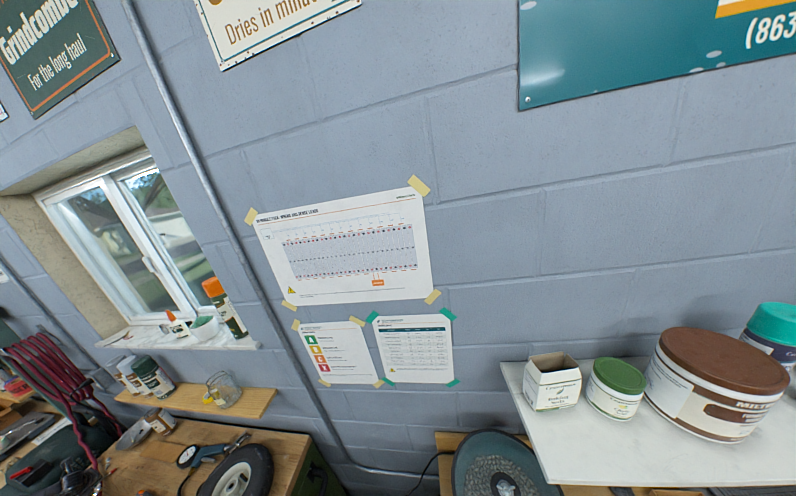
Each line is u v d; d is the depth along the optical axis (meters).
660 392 0.353
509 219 0.395
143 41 0.356
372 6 0.305
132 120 0.436
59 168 0.562
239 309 0.615
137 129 0.464
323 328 0.586
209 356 0.744
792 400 0.321
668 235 0.362
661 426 0.343
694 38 0.258
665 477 0.288
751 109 0.278
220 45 0.351
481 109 0.335
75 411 0.949
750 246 0.346
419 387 0.626
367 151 0.388
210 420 0.974
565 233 0.390
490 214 0.397
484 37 0.300
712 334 0.340
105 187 0.647
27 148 0.511
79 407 0.952
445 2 0.291
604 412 0.376
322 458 0.869
